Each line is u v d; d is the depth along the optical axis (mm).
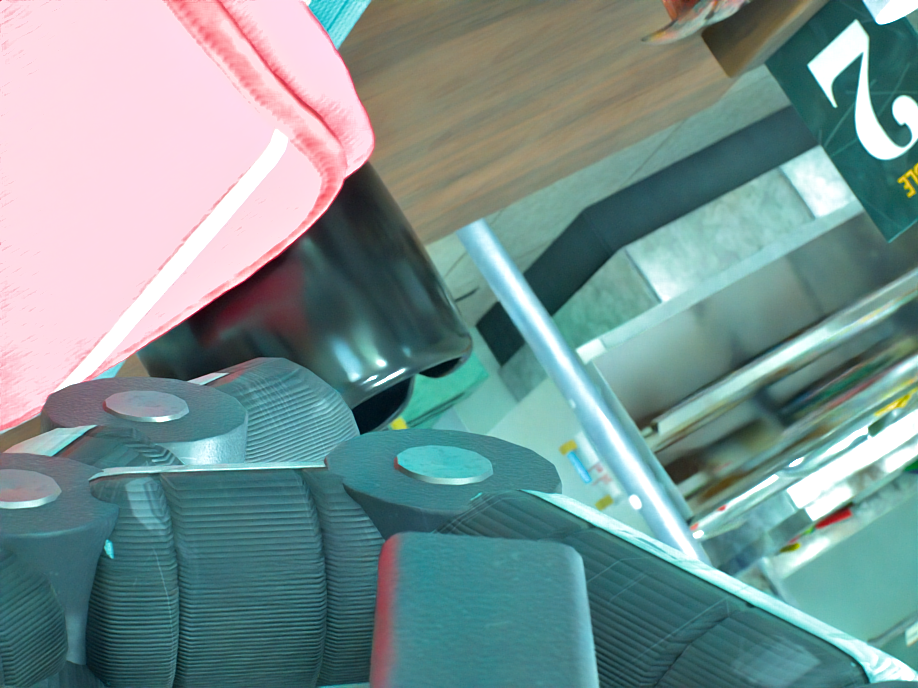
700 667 207
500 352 6110
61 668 224
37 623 219
